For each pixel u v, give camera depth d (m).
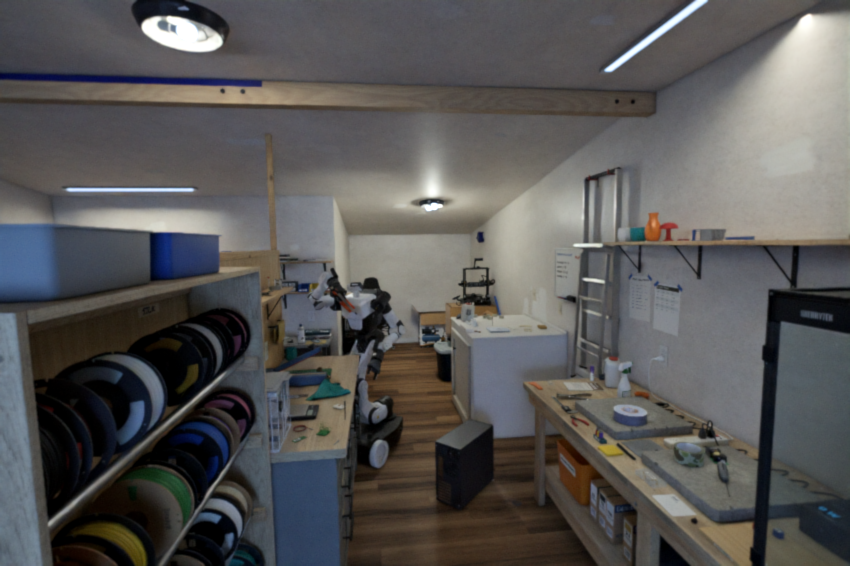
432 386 5.187
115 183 3.975
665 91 2.435
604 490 2.236
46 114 2.580
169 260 0.975
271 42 1.842
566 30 1.776
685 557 1.406
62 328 0.938
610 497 2.174
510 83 2.357
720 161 2.067
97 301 0.657
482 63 2.089
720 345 2.096
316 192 4.501
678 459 1.693
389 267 7.352
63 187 4.019
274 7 1.572
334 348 4.793
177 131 2.881
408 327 7.490
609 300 3.082
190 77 2.208
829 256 1.583
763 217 1.847
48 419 0.637
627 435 1.992
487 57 2.023
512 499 2.879
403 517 2.707
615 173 2.844
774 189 1.793
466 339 3.955
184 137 2.983
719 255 2.088
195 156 3.353
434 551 2.403
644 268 2.672
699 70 2.181
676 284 2.392
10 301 0.601
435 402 4.662
